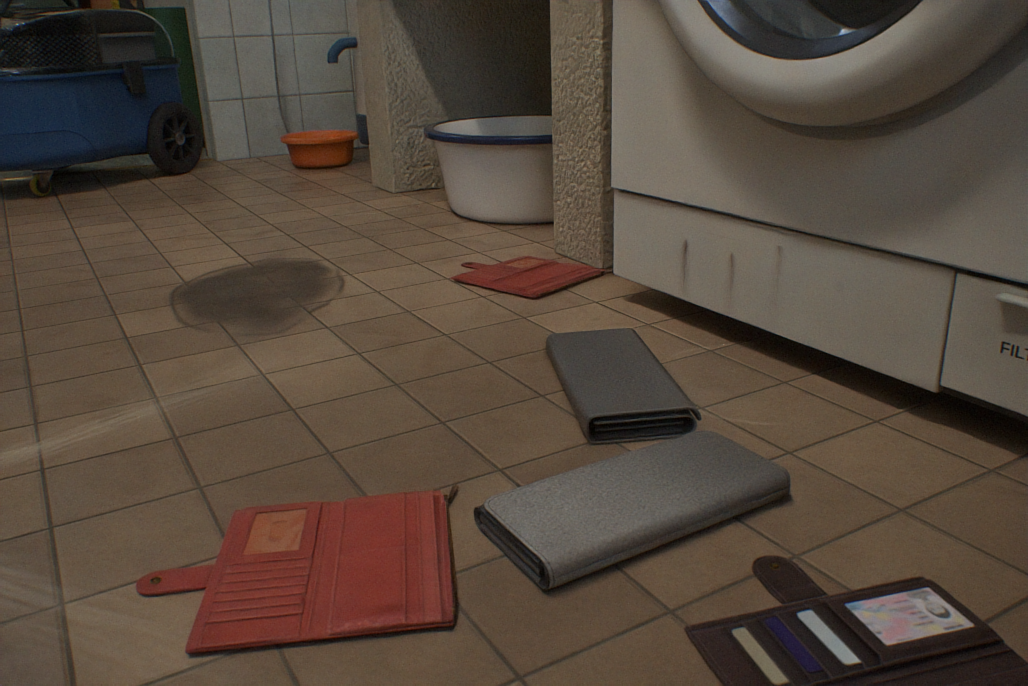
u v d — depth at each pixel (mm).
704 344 895
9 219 1634
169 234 1467
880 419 717
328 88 2371
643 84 913
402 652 469
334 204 1672
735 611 492
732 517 584
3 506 629
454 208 1515
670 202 923
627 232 997
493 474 651
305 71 2327
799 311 794
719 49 749
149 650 477
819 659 442
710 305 899
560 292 1082
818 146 733
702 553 546
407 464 670
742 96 739
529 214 1430
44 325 1023
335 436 720
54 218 1629
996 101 595
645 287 1091
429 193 1750
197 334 975
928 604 480
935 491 608
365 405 777
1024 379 621
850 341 751
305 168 2119
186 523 599
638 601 503
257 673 457
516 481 639
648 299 1044
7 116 1730
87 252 1363
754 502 582
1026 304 599
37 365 898
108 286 1174
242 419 757
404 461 674
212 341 951
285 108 2328
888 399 754
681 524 551
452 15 1709
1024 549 539
